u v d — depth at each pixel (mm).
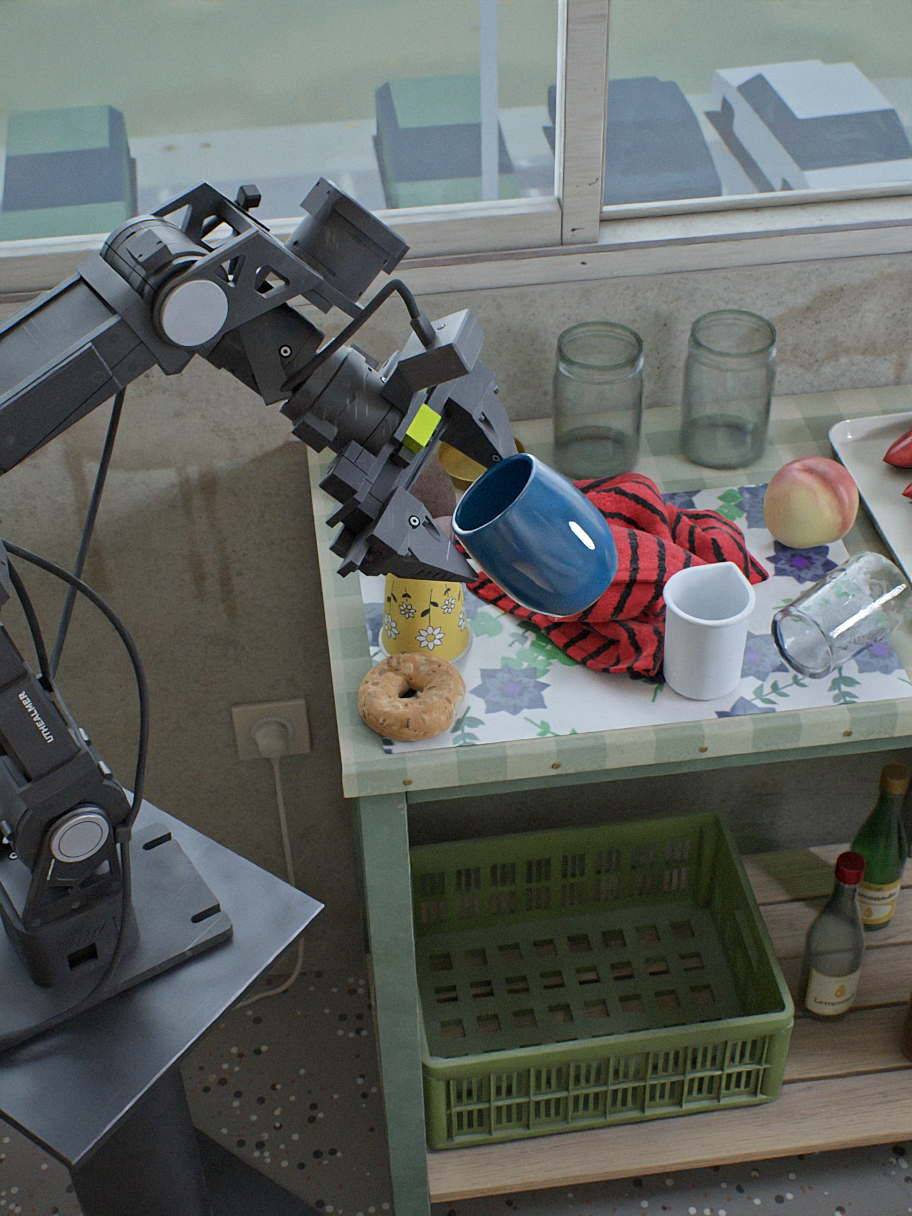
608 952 2039
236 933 1280
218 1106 2086
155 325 964
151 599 1786
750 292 1632
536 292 1601
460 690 1363
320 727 1943
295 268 993
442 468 1493
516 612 1451
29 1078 1189
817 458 1499
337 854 2091
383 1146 2039
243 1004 2191
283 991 2212
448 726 1350
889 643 1424
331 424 1053
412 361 1017
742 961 1950
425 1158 1770
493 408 1121
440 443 1656
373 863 1450
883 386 1728
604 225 1629
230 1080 2113
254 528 1742
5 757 1172
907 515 1550
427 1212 1842
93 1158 1383
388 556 1037
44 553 1728
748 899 1895
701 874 2043
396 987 1570
